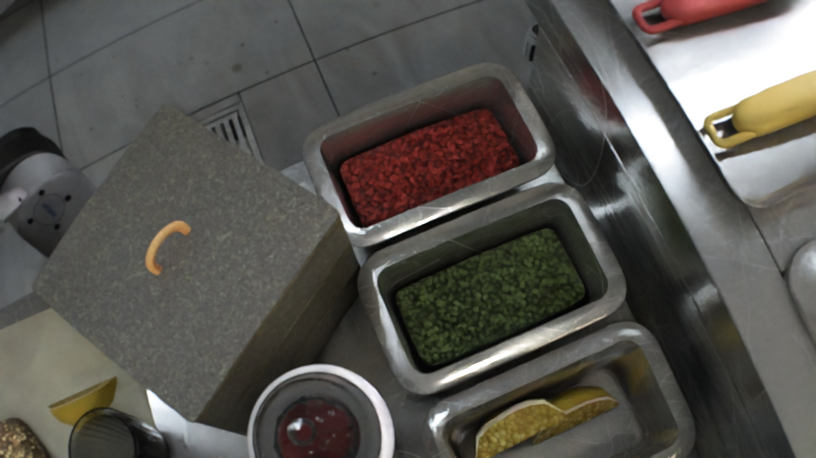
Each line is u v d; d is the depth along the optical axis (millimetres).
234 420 452
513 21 1470
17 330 555
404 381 485
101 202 418
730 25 445
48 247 682
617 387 549
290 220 416
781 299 402
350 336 558
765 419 404
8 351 551
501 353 490
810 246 404
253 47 1452
